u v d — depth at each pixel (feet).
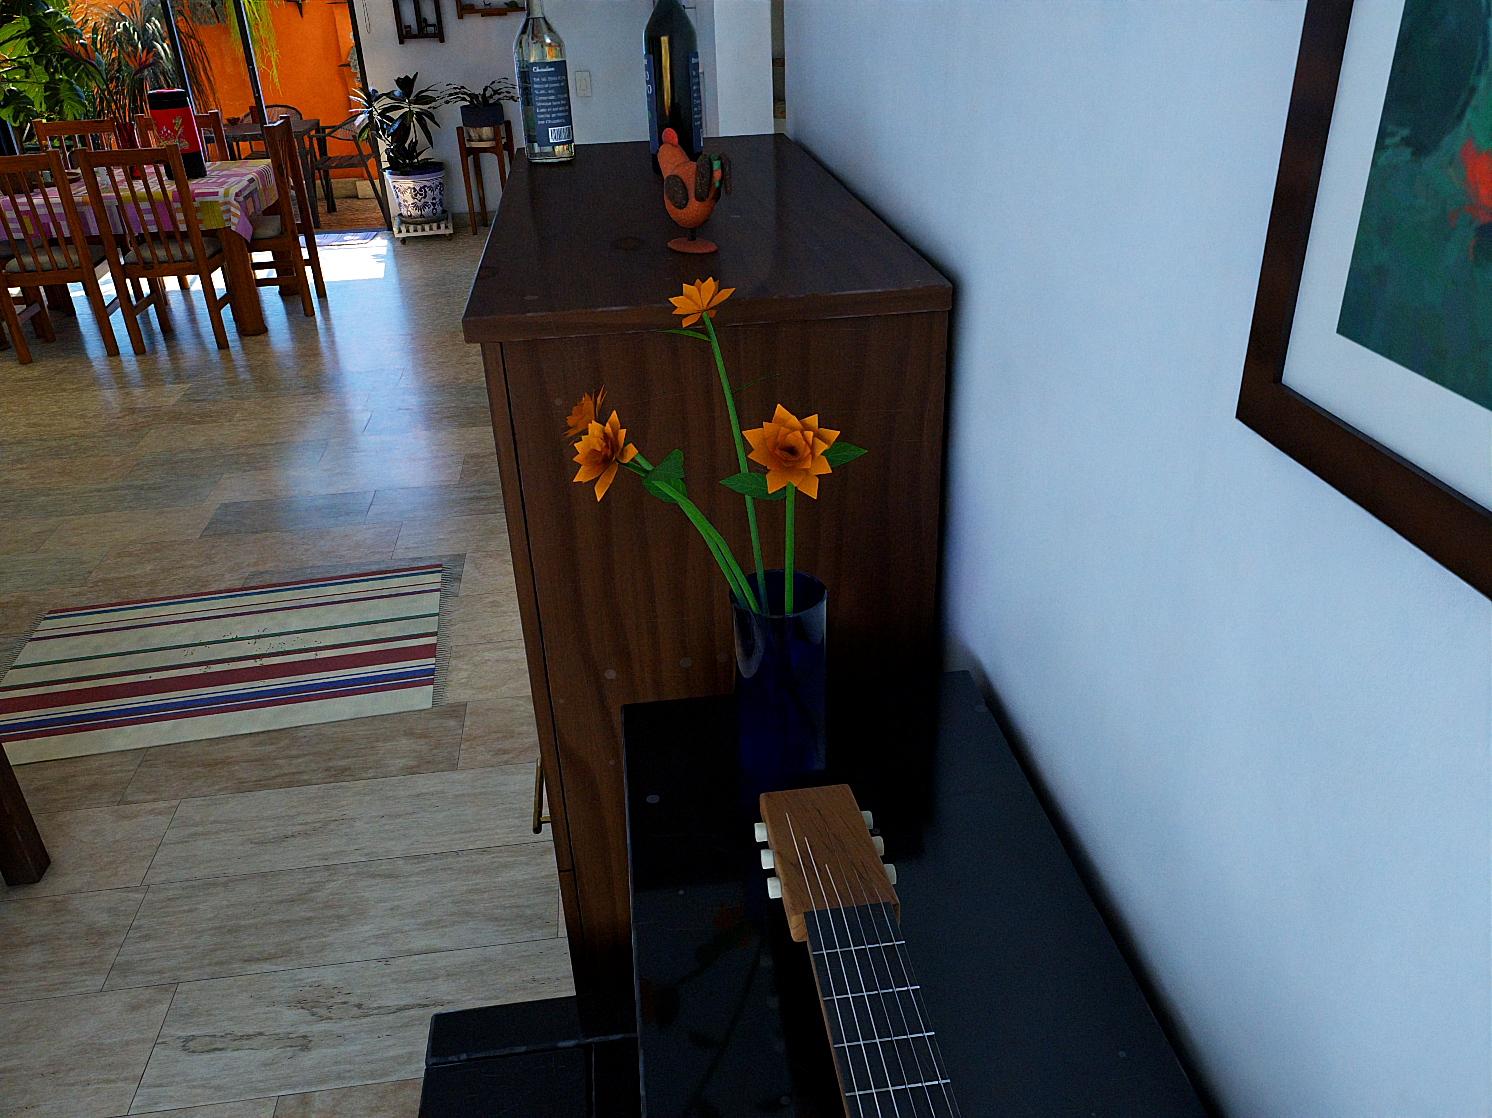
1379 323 1.655
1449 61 1.475
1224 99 2.022
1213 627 2.229
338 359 19.353
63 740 10.002
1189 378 2.235
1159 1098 2.339
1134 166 2.385
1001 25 3.079
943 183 3.730
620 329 3.462
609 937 4.638
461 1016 4.109
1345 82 1.682
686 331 3.159
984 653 3.745
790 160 5.636
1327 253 1.760
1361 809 1.812
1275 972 2.115
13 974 7.703
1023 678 3.380
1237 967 2.255
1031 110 2.921
